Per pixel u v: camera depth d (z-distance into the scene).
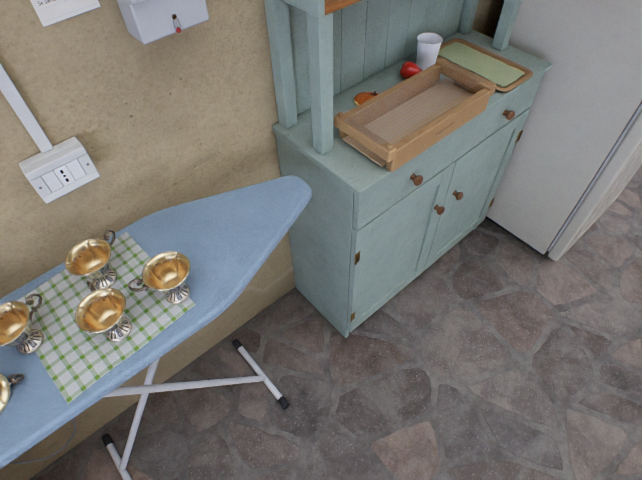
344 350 1.712
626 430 1.480
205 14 0.805
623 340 1.693
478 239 2.035
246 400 1.599
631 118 1.337
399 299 1.848
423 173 1.228
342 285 1.457
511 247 2.000
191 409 1.583
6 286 0.949
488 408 1.552
